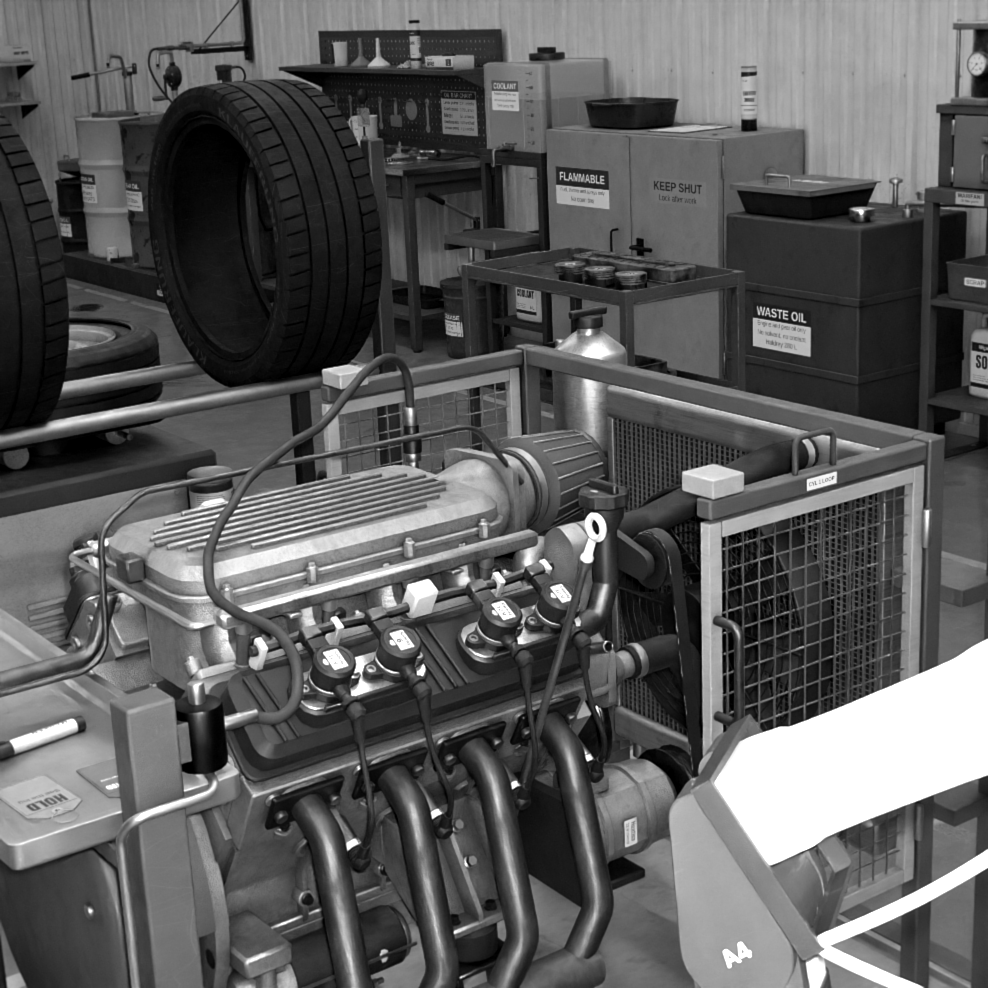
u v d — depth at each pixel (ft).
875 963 9.009
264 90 12.483
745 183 21.813
